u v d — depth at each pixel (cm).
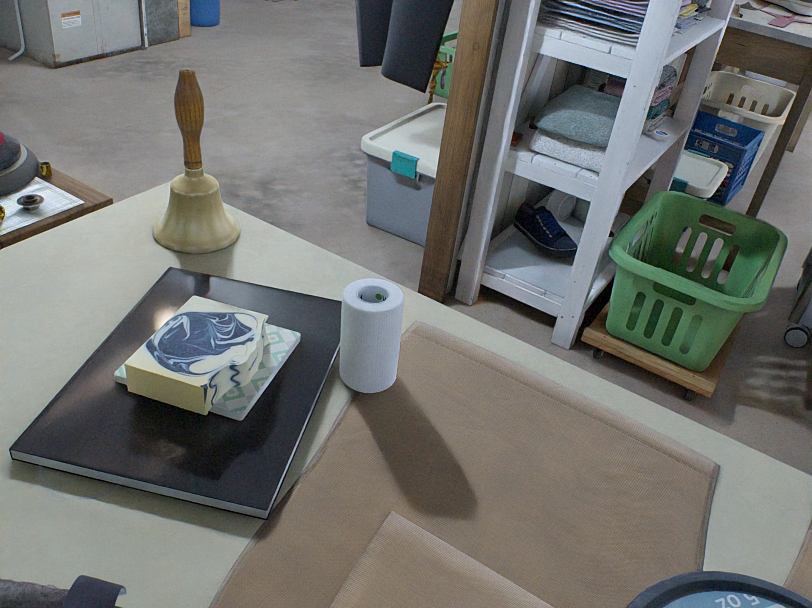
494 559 42.6
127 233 67.9
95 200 82.2
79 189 83.9
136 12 380.1
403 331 60.5
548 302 214.4
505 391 55.1
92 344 54.4
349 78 394.3
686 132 239.1
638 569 43.2
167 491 43.5
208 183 66.1
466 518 44.8
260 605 38.5
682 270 234.1
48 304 57.7
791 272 271.1
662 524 46.3
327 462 47.4
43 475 43.9
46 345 53.7
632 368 209.8
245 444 46.7
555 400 54.8
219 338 50.3
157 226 67.9
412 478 47.0
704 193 271.7
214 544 41.5
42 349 53.2
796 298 234.3
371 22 222.9
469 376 56.1
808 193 339.3
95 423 46.6
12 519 41.1
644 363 198.0
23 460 44.5
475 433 51.1
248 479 44.4
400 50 211.7
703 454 52.5
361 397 53.0
